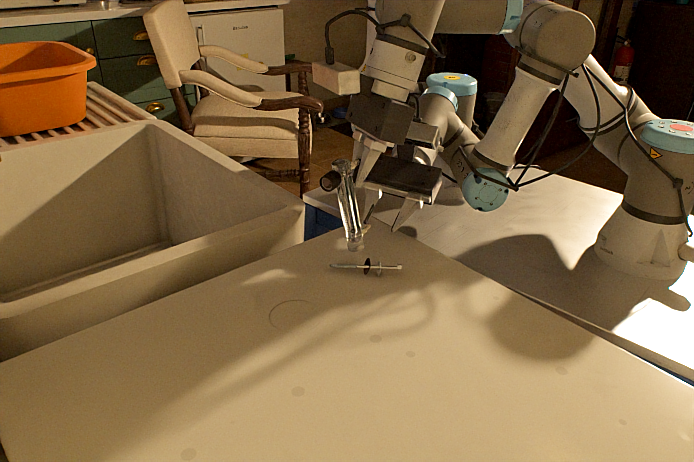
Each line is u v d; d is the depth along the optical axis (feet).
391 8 2.010
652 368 1.908
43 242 3.771
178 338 1.989
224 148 7.465
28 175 3.560
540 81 2.323
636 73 12.494
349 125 12.737
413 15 1.981
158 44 6.760
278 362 1.893
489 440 1.626
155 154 4.053
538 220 3.099
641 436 1.651
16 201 3.567
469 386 1.814
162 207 4.243
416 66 2.066
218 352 1.930
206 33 8.866
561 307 2.395
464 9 2.253
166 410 1.698
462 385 1.818
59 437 1.601
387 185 2.596
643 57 12.281
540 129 10.757
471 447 1.603
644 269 2.588
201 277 2.539
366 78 2.069
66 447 1.572
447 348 1.975
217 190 3.455
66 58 4.238
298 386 1.797
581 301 2.437
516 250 2.807
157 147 4.004
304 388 1.790
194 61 7.990
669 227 2.529
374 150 2.159
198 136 7.412
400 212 2.492
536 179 2.471
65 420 1.655
